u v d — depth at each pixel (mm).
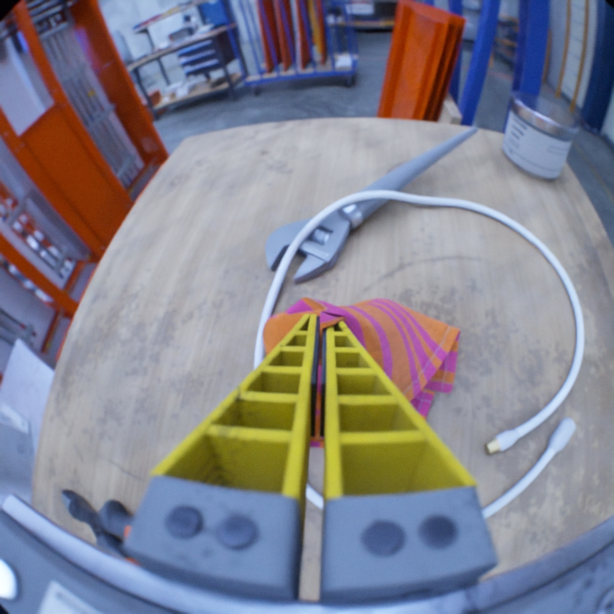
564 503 122
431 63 398
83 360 237
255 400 52
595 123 1771
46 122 860
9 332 991
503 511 134
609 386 150
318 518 156
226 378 209
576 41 1333
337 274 237
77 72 964
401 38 758
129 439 194
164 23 4185
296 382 62
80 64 959
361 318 100
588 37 1050
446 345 180
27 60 589
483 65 296
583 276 199
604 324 174
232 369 212
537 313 193
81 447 194
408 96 626
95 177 1352
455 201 250
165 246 288
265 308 224
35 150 864
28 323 1130
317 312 210
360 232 254
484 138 311
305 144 339
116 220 1611
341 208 238
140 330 242
